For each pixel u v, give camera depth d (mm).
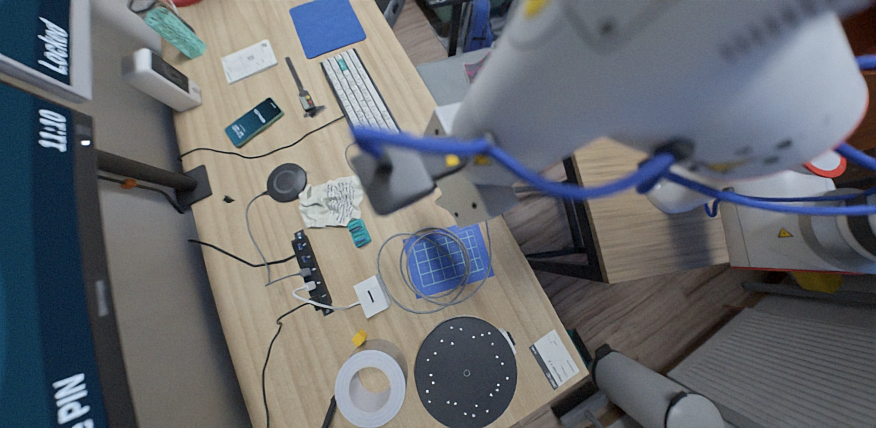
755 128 76
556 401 1005
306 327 401
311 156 479
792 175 260
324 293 401
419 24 1518
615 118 76
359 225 438
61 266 176
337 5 580
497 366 359
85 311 179
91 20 412
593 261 454
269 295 412
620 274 418
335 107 509
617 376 902
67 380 152
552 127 88
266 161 475
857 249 198
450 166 129
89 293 187
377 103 486
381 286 405
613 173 467
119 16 482
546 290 1124
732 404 692
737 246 304
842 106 74
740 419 665
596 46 59
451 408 344
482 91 107
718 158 96
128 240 333
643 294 1124
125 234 333
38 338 148
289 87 520
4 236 152
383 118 486
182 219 439
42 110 203
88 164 226
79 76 249
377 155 98
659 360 1049
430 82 855
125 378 184
